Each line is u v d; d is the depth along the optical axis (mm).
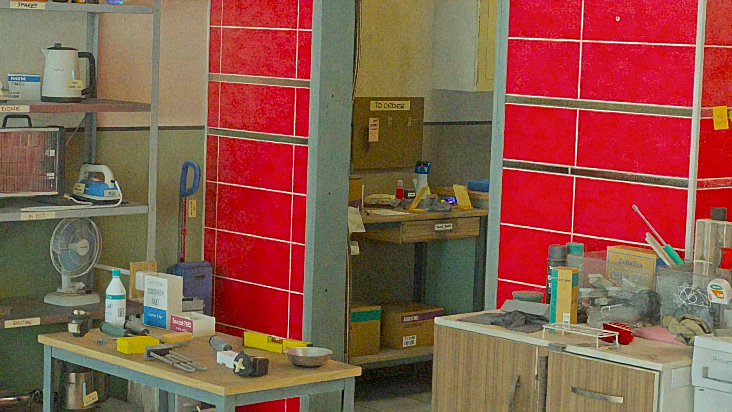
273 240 7256
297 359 4504
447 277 8455
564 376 5118
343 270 7185
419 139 8436
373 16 8170
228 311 7499
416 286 8472
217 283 7547
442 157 8581
